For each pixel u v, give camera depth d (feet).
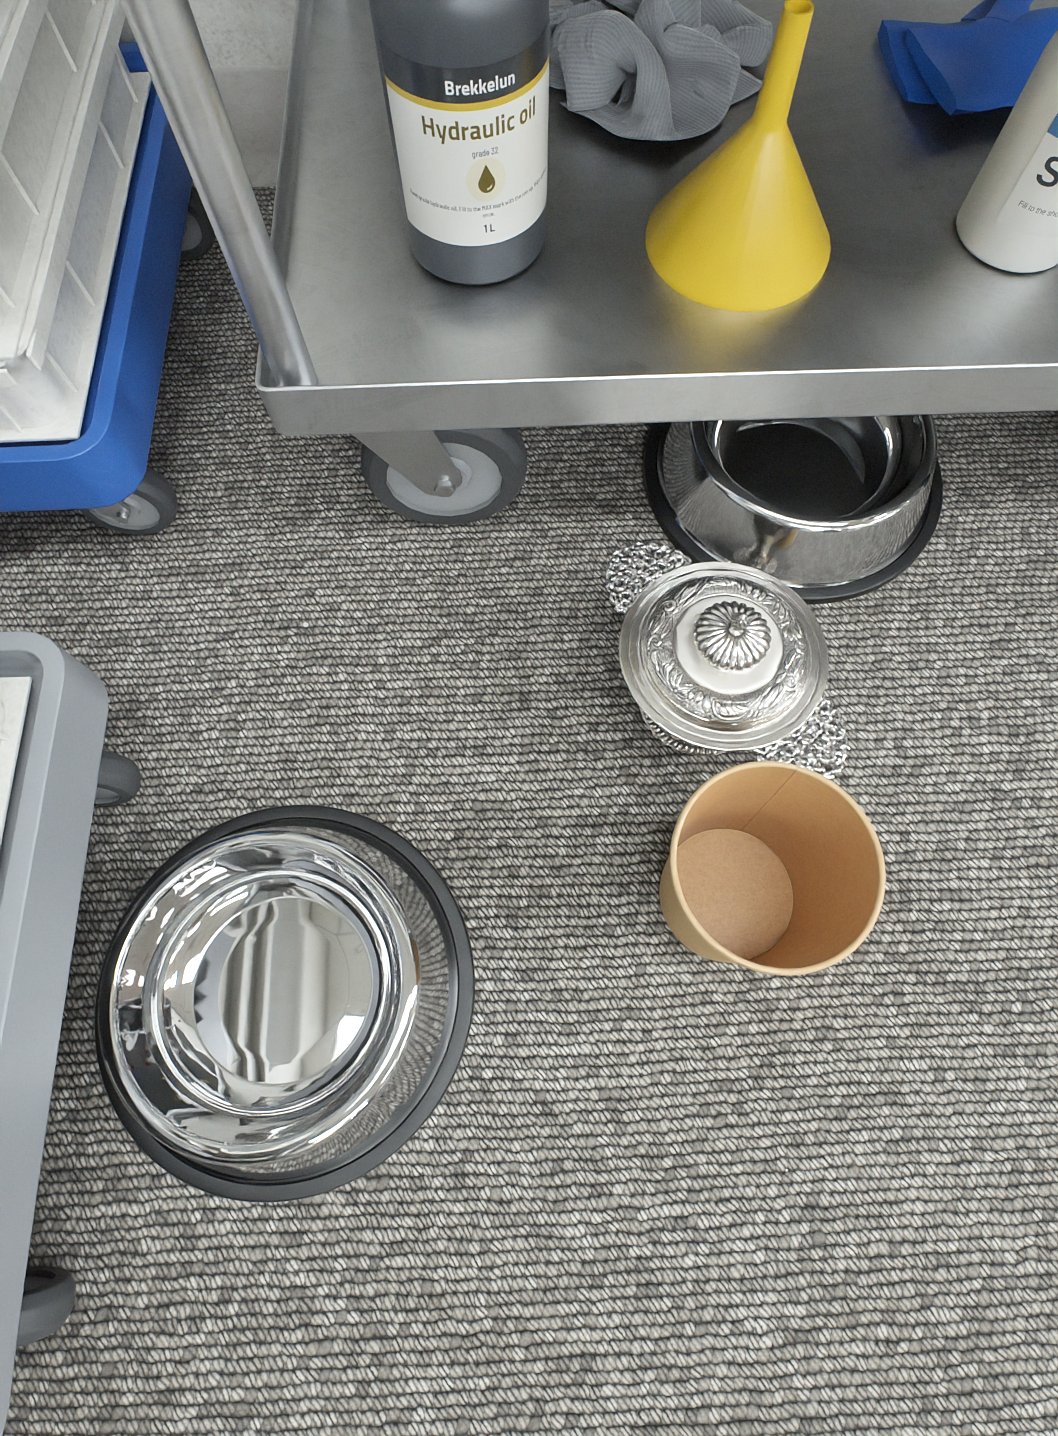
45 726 1.395
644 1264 1.535
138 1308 1.507
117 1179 1.583
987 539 2.105
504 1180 1.584
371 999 1.658
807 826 1.600
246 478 2.169
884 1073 1.653
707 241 1.546
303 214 1.697
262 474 2.173
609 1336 1.494
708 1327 1.499
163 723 1.921
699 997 1.706
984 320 1.595
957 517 2.128
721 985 1.714
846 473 2.117
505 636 2.003
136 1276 1.525
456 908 1.740
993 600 2.041
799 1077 1.651
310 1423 1.446
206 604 2.034
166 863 1.772
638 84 1.678
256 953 1.688
